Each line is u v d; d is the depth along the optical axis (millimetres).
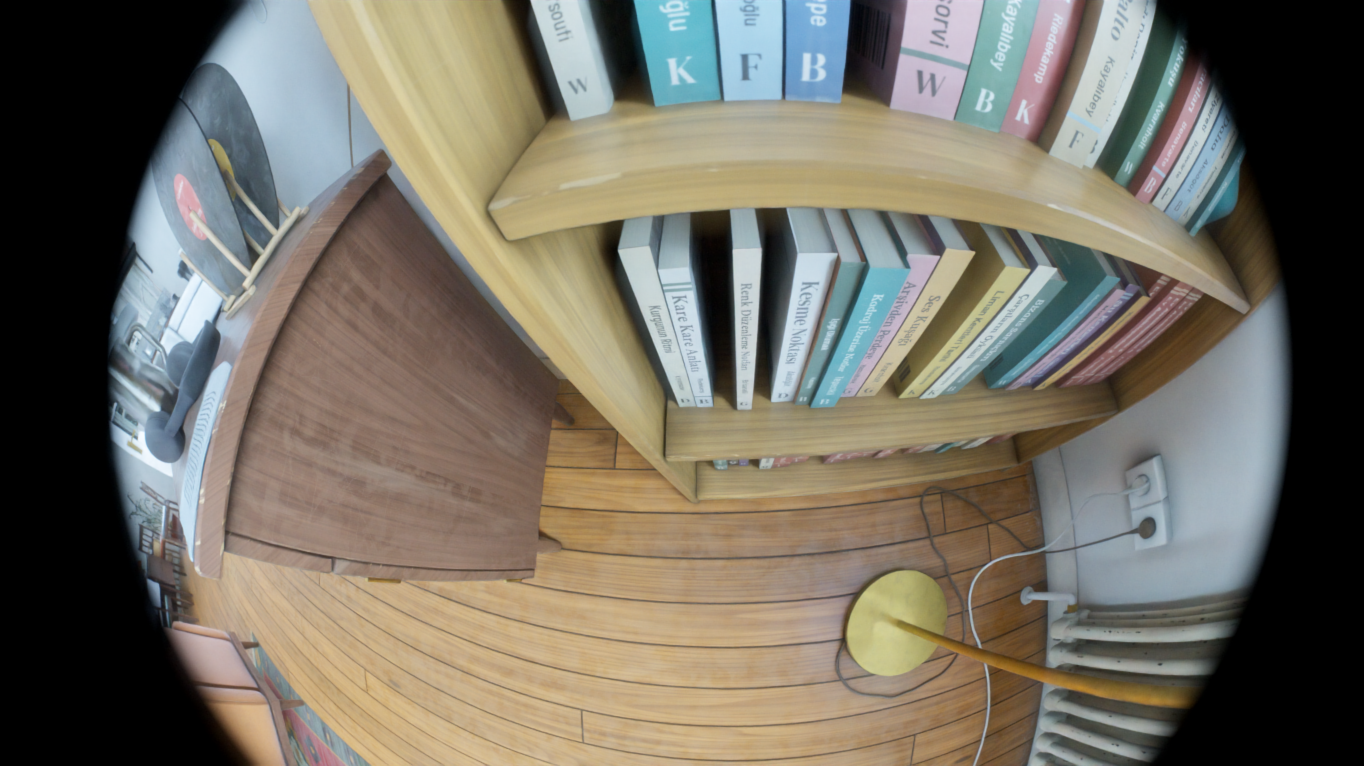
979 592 546
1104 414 317
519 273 122
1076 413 327
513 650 594
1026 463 654
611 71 117
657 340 279
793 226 210
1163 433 247
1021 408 348
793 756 442
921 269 200
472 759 425
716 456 375
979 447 628
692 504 732
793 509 707
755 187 94
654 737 492
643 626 619
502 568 464
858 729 452
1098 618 277
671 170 90
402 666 544
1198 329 132
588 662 583
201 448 71
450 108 69
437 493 358
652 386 347
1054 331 243
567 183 92
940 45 74
